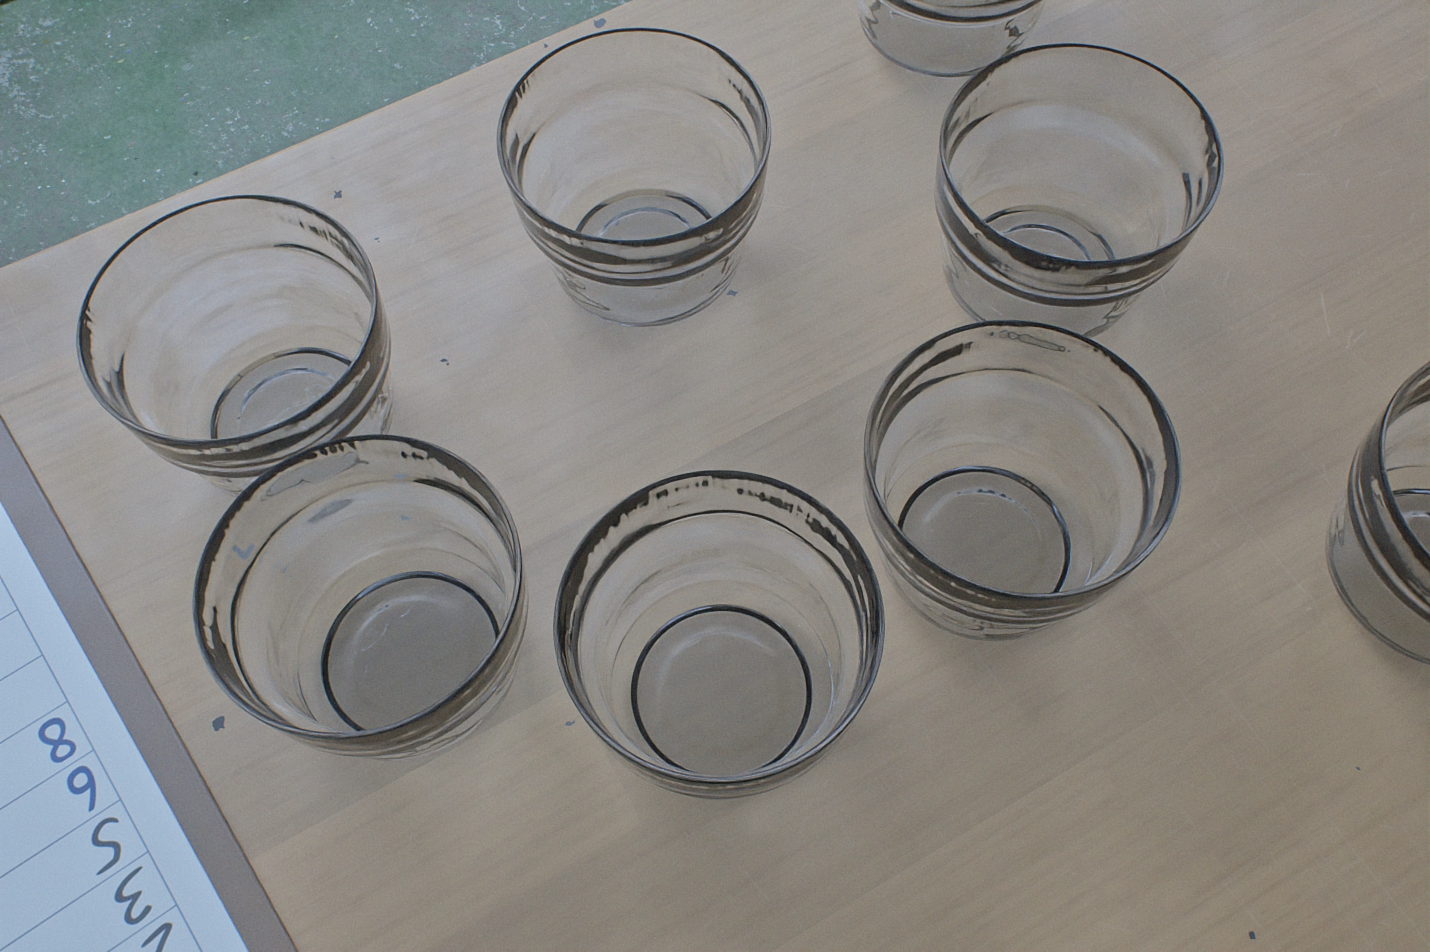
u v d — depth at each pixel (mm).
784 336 480
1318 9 544
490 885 396
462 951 388
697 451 459
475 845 401
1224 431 460
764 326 482
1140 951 385
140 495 455
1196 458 455
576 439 462
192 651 430
